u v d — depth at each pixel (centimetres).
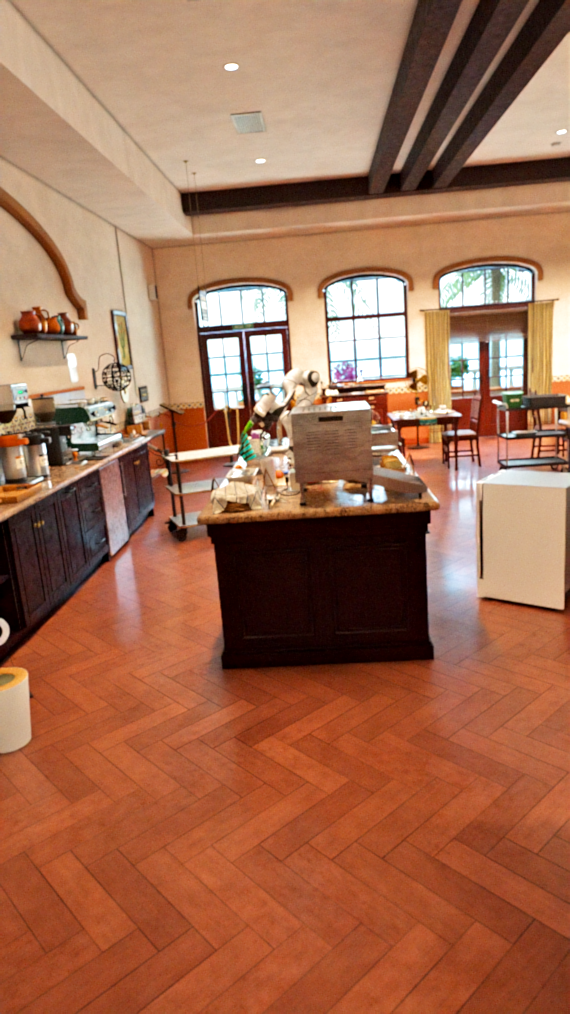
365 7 465.0
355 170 895.7
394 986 186.4
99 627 458.2
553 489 408.5
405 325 1130.6
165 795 275.9
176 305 1130.3
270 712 333.2
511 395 814.1
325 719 323.1
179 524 659.0
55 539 488.1
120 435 690.1
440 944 198.3
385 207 1000.7
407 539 361.9
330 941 202.1
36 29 460.2
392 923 206.7
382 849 237.3
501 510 432.0
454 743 296.0
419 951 196.5
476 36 481.6
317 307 1120.1
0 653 401.9
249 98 614.3
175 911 217.5
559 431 842.1
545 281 1093.5
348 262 1101.3
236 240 1101.2
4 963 203.3
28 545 443.9
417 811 255.0
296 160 826.9
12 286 590.5
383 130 712.2
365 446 353.3
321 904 215.8
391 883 222.0
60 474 536.3
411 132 751.3
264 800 268.1
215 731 320.1
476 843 236.7
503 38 475.3
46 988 194.0
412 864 229.4
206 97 604.0
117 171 653.9
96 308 812.8
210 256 1109.4
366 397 1101.3
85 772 295.7
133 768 295.9
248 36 494.2
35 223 626.4
